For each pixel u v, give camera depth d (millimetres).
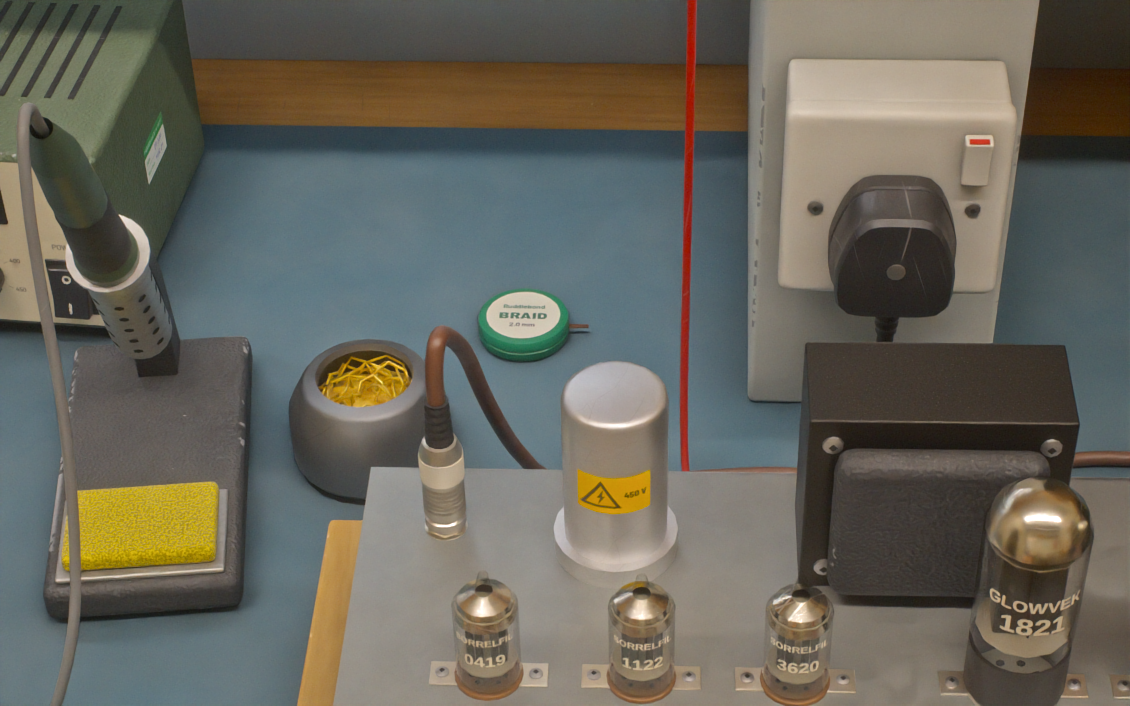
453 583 768
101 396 984
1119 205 1094
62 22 1056
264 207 1119
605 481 735
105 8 1065
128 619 910
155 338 933
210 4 1204
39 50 1039
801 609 700
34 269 739
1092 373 1001
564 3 1186
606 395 731
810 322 961
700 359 1019
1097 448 965
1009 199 911
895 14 858
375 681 736
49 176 765
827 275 892
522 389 1008
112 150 995
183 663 891
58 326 1054
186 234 1105
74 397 985
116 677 887
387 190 1126
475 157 1145
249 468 975
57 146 752
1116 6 1162
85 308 1019
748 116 1144
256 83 1208
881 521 720
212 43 1220
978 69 861
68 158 761
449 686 733
